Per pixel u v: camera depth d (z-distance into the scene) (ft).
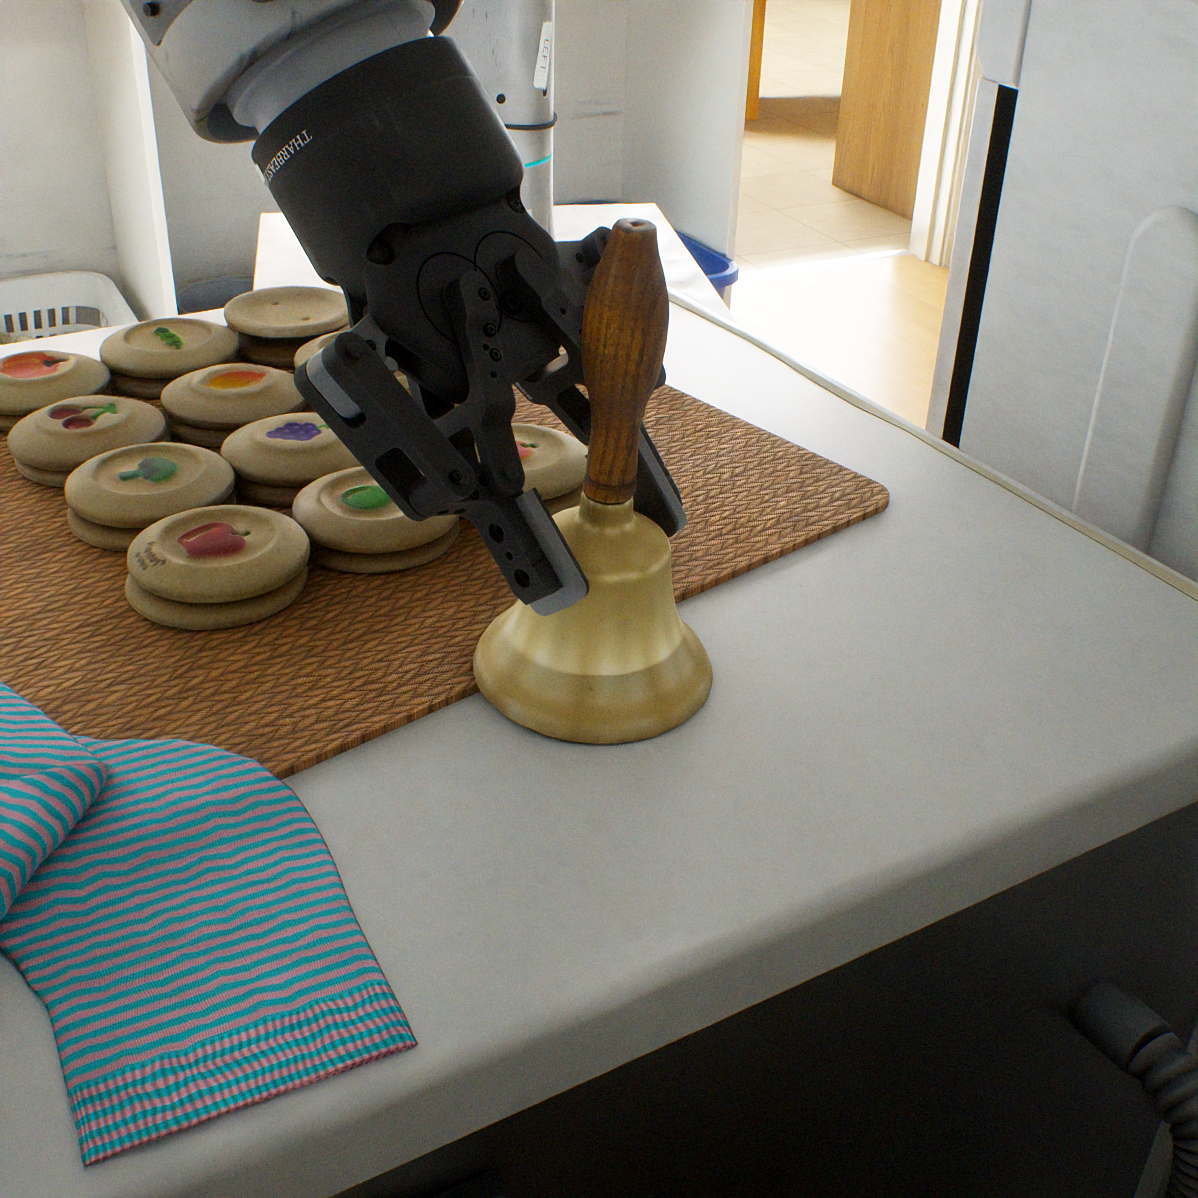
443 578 1.810
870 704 1.622
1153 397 2.110
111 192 8.331
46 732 1.496
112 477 1.888
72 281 8.397
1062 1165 1.968
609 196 10.008
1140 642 1.746
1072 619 1.787
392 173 1.395
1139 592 1.847
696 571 1.841
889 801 1.478
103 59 7.641
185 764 1.468
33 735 1.490
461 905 1.334
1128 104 2.051
